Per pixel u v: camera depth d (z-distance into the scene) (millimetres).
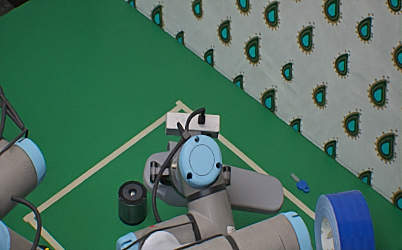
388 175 1914
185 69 2189
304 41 1952
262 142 2037
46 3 2335
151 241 1355
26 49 2212
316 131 2022
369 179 1957
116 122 2059
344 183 1965
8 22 2277
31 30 2260
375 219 1902
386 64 1813
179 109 2095
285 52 2005
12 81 2134
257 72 2092
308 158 2010
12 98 2096
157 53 2224
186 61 2209
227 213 1427
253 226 1229
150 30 2281
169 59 2211
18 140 1399
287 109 2064
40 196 1903
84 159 1978
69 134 2027
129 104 2100
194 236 1402
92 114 2072
